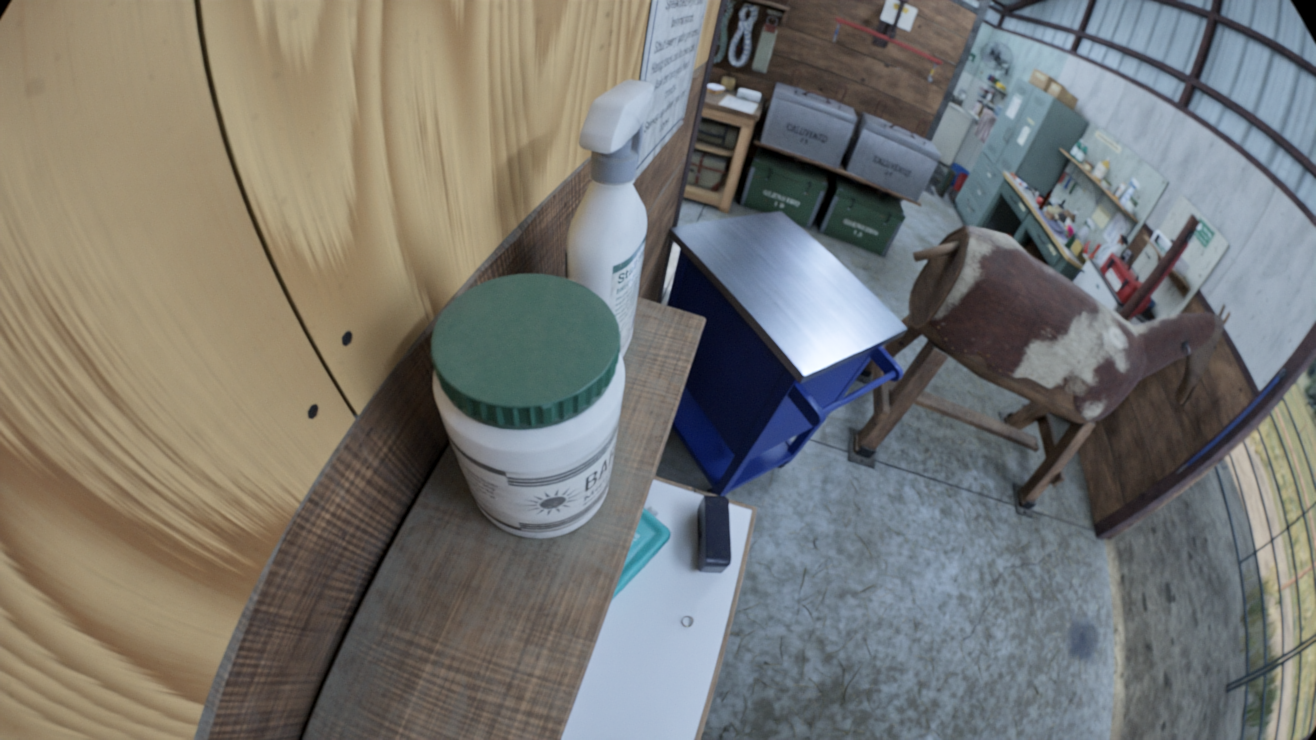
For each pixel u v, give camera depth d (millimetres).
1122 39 1585
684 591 749
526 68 282
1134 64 1544
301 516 211
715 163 2944
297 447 197
